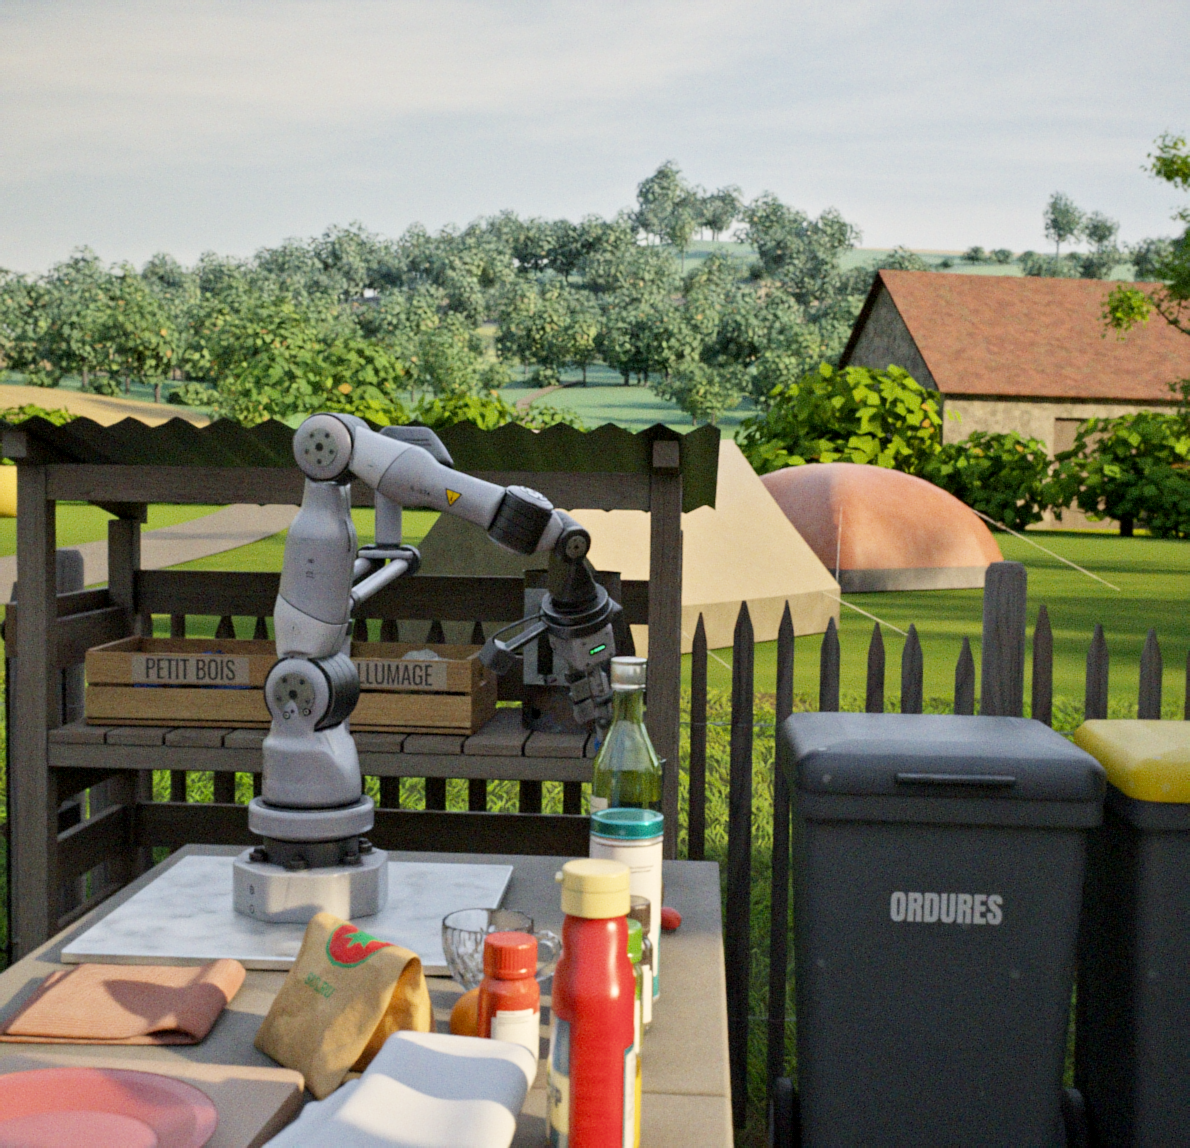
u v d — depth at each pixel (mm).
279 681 1512
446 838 3067
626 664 1396
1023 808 2457
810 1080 2585
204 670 2707
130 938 1431
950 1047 2533
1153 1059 2517
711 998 1331
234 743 2646
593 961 892
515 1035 1122
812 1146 2595
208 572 3069
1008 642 3080
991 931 2503
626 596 3012
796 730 2729
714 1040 1230
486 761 2620
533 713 2863
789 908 4932
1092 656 3070
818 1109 2571
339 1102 959
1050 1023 2517
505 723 2833
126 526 3055
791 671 3114
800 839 2656
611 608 1537
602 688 1560
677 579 2573
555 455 2663
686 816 6279
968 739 2562
